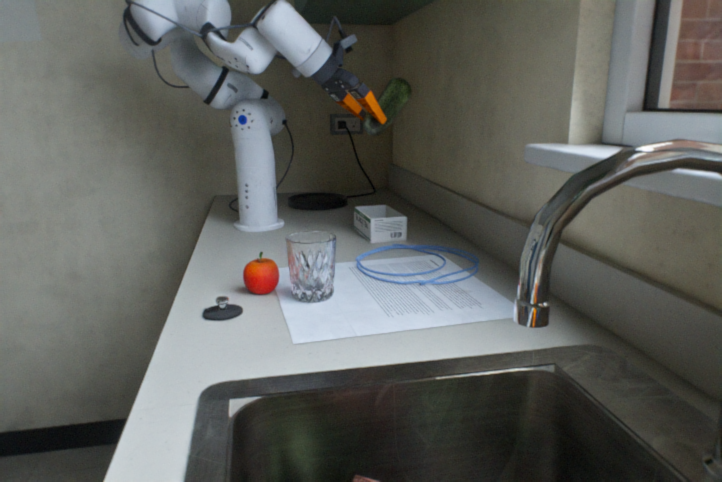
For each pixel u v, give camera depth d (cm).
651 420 52.8
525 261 36.1
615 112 80.9
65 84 166.4
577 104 82.6
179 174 179.3
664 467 46.7
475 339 71.6
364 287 91.4
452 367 63.6
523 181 98.8
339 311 81.1
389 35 181.3
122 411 195.8
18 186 170.9
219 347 70.0
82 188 174.6
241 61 103.9
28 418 189.8
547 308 36.6
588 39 80.4
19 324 181.3
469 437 63.5
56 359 186.6
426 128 152.6
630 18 76.6
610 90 81.8
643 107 79.1
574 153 72.4
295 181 187.3
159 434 51.8
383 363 65.3
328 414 59.5
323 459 60.4
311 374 62.2
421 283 91.8
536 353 66.9
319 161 187.2
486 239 112.0
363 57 181.4
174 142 176.6
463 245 117.4
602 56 81.5
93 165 173.6
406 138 173.2
